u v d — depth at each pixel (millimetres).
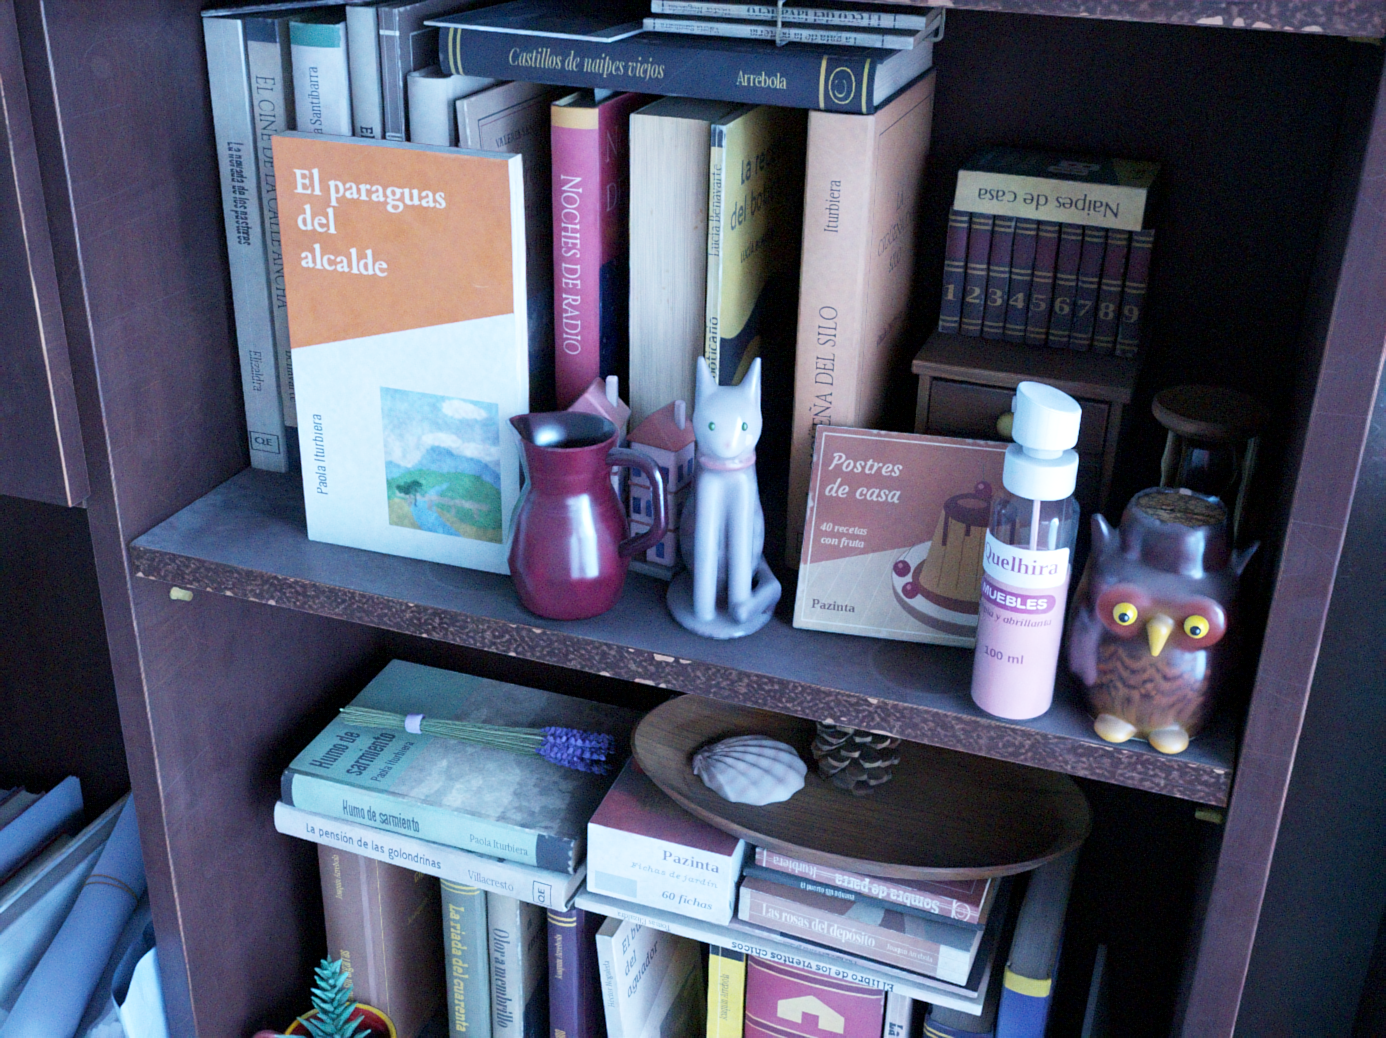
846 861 862
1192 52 821
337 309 811
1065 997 1094
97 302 815
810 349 803
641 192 811
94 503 863
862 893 896
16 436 838
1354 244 588
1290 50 805
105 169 804
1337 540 635
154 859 966
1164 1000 1066
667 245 818
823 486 805
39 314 799
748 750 959
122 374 843
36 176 781
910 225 872
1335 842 997
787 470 980
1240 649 694
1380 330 597
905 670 766
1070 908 980
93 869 1244
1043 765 727
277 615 1029
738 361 857
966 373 813
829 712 756
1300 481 630
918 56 824
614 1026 1001
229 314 925
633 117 797
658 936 1044
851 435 807
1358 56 730
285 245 805
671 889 919
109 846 1218
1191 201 852
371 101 832
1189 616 677
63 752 1353
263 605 1011
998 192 810
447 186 762
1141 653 692
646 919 932
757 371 754
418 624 822
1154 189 814
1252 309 863
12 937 1166
